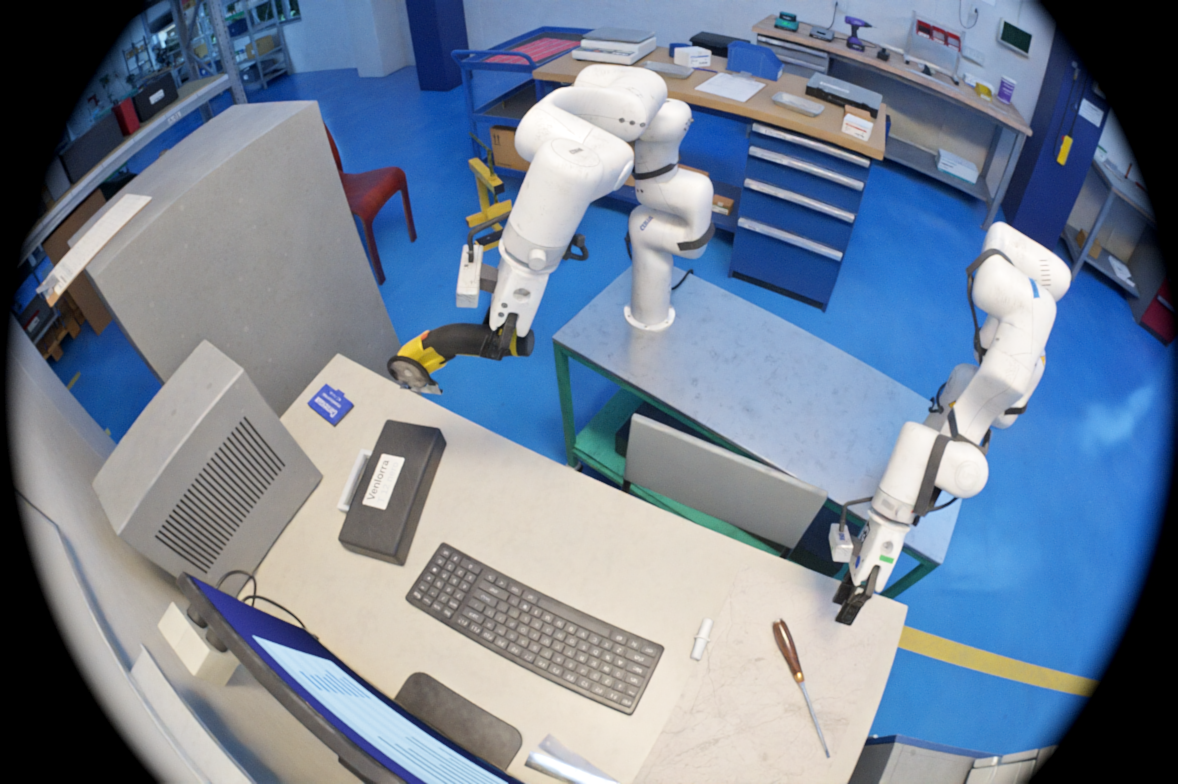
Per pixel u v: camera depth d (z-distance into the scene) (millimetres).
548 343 2238
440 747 533
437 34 3800
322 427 1098
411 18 3746
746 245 2266
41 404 715
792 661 750
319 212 1084
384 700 604
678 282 1411
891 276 2499
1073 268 2516
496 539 938
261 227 946
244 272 947
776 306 2350
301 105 923
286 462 892
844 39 2760
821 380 1193
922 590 1490
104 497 573
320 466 1035
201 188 761
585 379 2114
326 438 1080
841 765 636
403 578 887
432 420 1105
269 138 863
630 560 908
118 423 2019
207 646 527
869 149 1604
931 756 600
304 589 862
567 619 825
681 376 1212
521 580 889
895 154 3093
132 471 607
